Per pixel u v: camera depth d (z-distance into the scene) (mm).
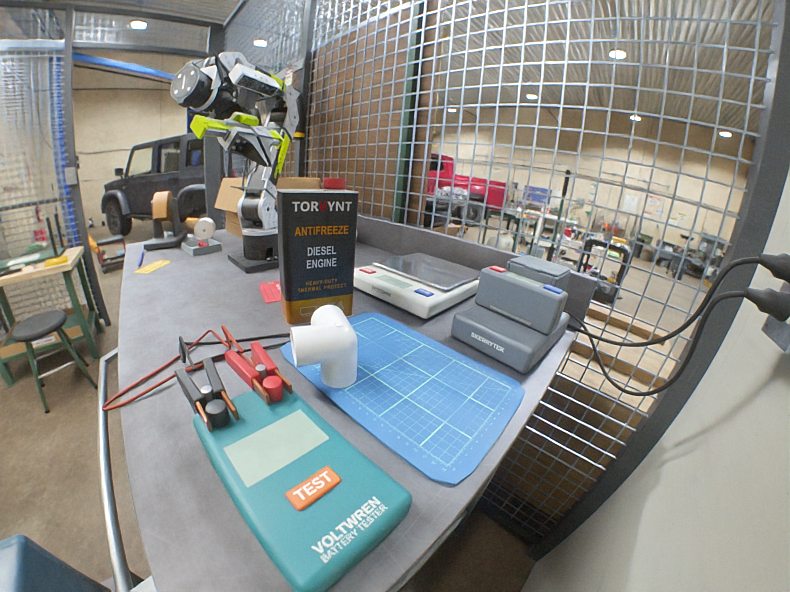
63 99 1073
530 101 9035
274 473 167
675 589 161
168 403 237
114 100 5038
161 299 441
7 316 1121
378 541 145
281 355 340
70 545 513
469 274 574
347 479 170
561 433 753
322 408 268
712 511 184
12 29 2140
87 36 3571
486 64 6685
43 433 838
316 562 118
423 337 405
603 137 8237
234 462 168
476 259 651
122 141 5659
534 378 334
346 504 153
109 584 152
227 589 111
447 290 486
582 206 9528
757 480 144
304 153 1141
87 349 1483
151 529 129
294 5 4333
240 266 609
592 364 763
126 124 5549
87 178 5325
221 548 133
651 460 426
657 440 440
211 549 131
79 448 855
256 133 402
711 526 172
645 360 791
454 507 181
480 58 6370
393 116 887
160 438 199
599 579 322
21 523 483
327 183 380
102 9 948
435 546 675
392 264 588
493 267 412
